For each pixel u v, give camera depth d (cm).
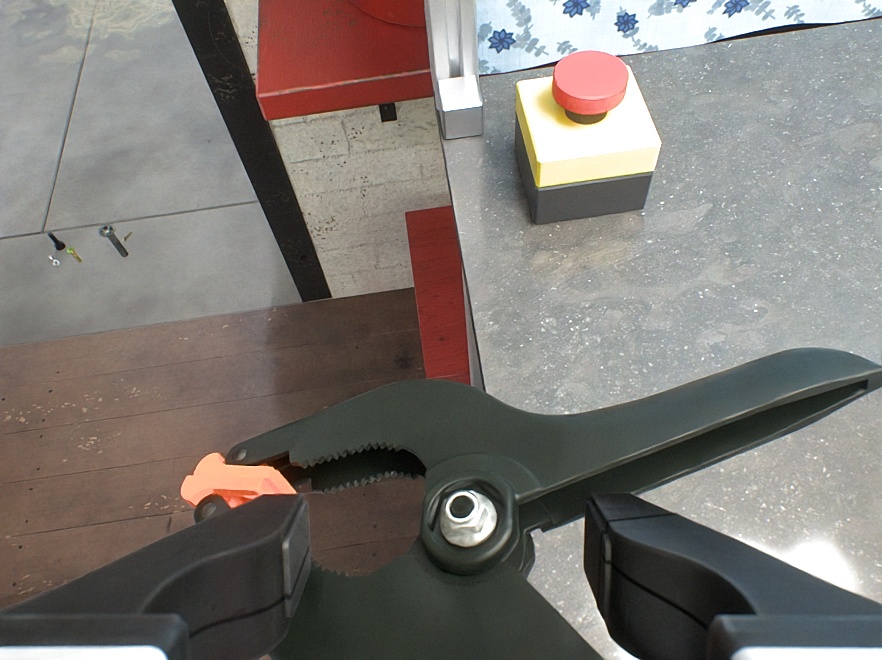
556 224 41.6
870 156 42.5
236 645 11.8
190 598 11.0
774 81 46.7
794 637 7.2
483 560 13.3
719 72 47.6
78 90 181.6
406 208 119.7
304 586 13.9
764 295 37.8
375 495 117.1
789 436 33.5
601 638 29.5
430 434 16.2
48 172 165.9
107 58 188.0
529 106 39.4
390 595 13.7
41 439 127.9
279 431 17.6
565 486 15.8
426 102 101.1
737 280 38.5
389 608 13.5
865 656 6.9
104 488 121.7
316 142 105.0
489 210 42.6
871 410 33.9
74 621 7.6
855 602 9.7
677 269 39.2
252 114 98.5
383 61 59.9
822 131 43.9
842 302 37.2
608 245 40.5
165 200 157.9
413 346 132.1
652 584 11.7
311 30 63.0
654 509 13.3
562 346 37.2
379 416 17.0
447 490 14.7
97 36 193.7
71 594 10.1
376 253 129.1
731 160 43.2
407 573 13.9
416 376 128.6
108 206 158.3
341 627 13.5
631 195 40.4
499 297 39.2
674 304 38.0
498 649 12.3
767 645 7.1
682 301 38.1
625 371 36.1
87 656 7.0
